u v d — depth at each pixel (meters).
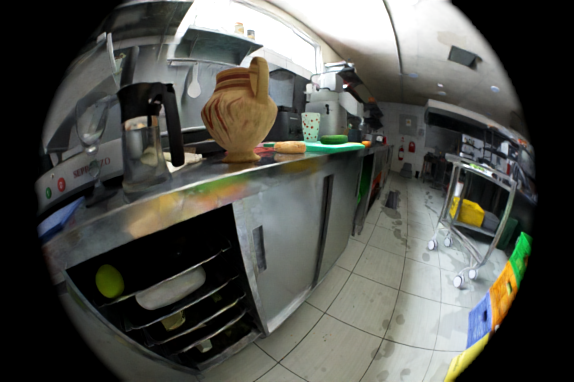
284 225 0.407
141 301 0.179
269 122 0.260
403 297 0.674
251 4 0.559
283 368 0.393
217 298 0.367
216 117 0.215
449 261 0.790
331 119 0.938
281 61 0.979
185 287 0.265
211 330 0.331
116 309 0.119
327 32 1.098
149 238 0.315
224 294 0.398
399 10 0.356
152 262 0.241
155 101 0.132
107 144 0.148
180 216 0.152
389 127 3.880
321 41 1.270
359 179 0.855
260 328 0.470
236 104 0.205
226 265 0.368
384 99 3.492
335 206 0.618
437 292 0.584
